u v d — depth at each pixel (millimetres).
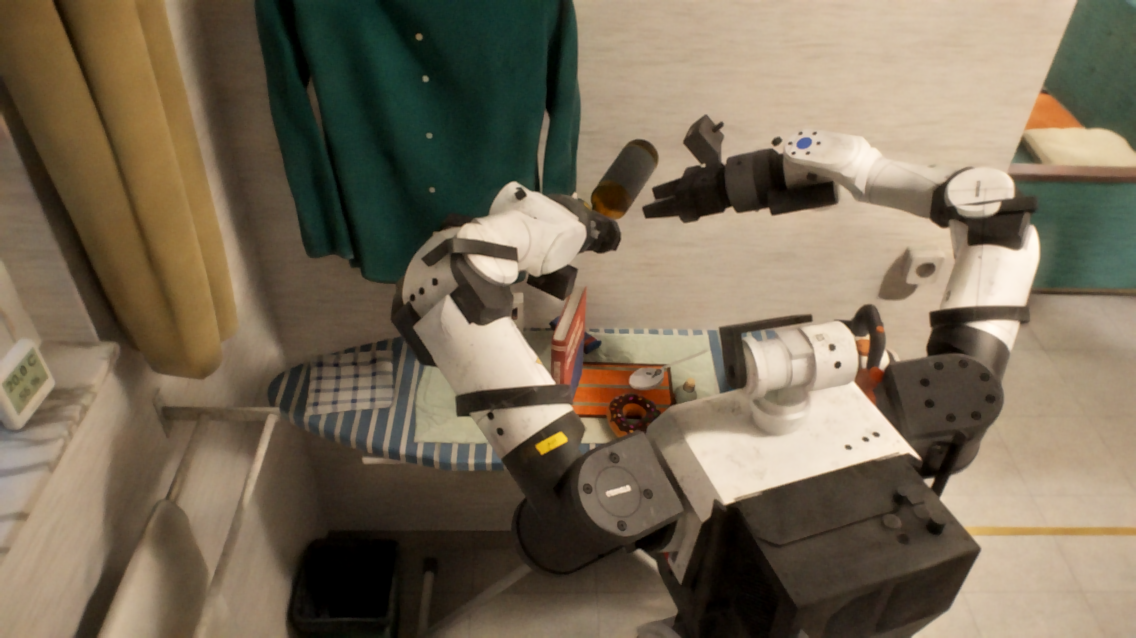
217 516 1532
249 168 1610
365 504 2263
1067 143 3146
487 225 990
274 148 1584
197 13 1420
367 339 1891
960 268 1050
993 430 2806
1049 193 2944
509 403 843
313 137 1404
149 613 1073
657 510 839
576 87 1348
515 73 1335
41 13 830
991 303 1001
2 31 834
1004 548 2457
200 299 1085
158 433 1292
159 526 1132
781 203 1256
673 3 1428
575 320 1465
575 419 868
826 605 765
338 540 2068
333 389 1602
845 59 1497
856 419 927
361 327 1868
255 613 1742
